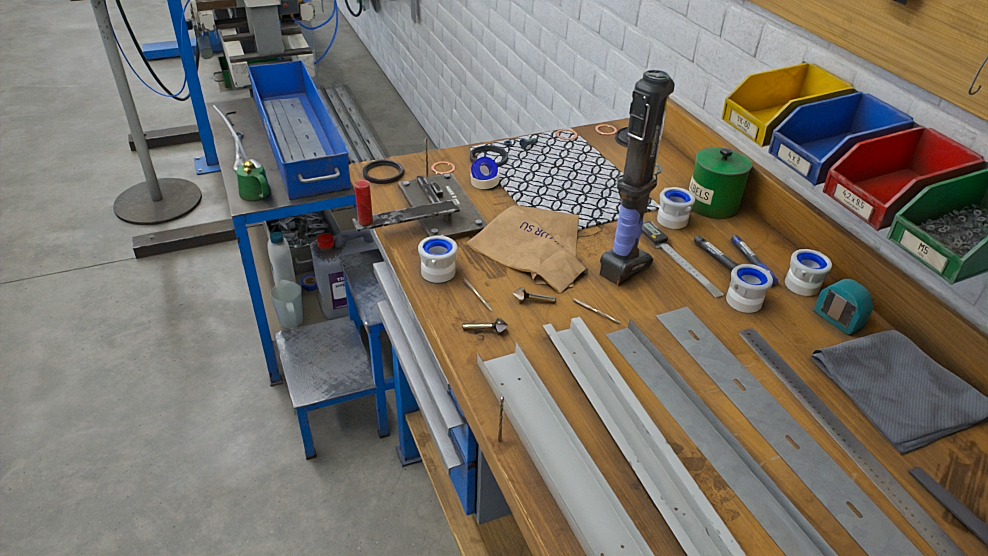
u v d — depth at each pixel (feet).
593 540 2.706
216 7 7.969
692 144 4.938
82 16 14.992
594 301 3.786
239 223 5.977
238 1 8.006
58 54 13.423
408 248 4.096
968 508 2.863
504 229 4.172
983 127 3.130
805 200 4.133
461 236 4.186
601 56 5.987
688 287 3.901
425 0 10.005
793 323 3.700
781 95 3.966
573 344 3.526
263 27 7.377
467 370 3.371
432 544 5.908
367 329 5.834
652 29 5.236
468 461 4.010
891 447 3.093
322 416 6.913
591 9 5.965
